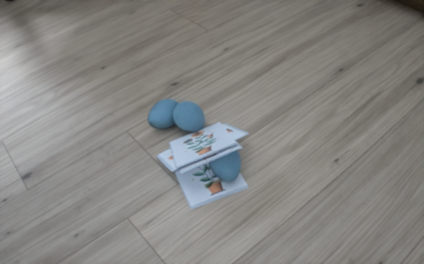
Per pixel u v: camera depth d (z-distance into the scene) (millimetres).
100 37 1177
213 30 1145
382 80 932
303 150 799
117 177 790
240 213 709
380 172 741
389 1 1209
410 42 1039
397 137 800
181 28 1168
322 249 642
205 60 1042
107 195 760
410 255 613
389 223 661
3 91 1035
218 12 1218
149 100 948
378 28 1097
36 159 842
